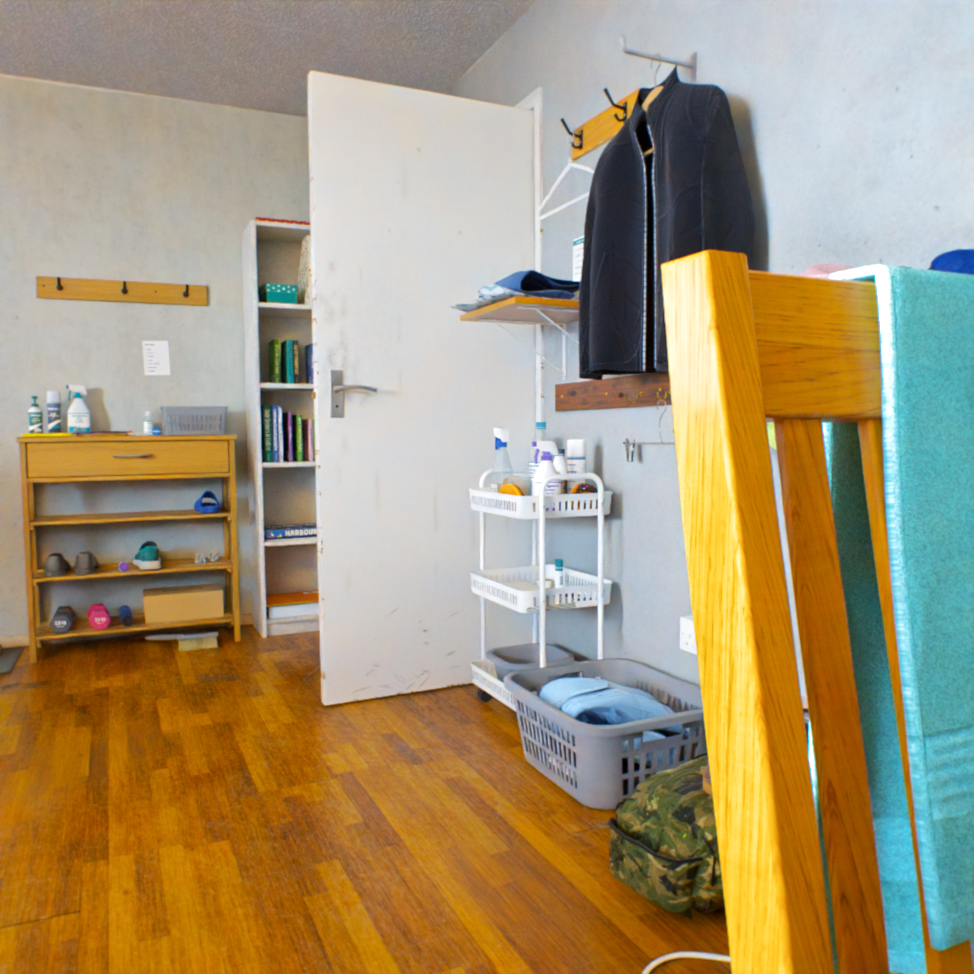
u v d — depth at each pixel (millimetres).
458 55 3167
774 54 1804
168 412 3371
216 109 3608
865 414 424
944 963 405
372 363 2622
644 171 2038
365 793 1991
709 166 1754
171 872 1630
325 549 2591
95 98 3406
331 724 2470
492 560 2850
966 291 453
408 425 2687
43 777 2090
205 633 3374
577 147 2505
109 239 3462
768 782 355
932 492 433
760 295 401
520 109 2794
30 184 3327
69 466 3169
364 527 2643
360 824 1832
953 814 412
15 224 3314
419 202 2657
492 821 1841
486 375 2798
